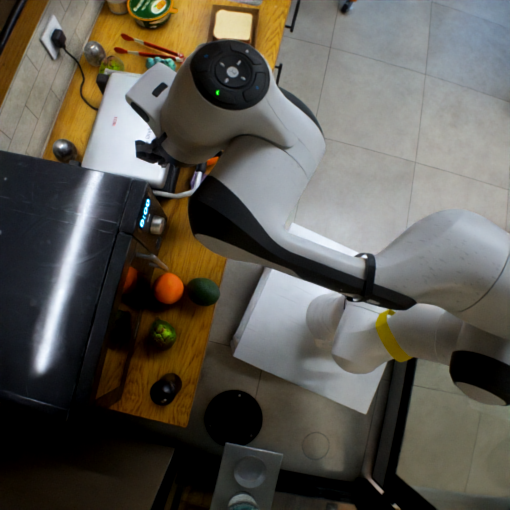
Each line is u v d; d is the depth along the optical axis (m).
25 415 1.317
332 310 0.912
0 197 0.733
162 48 1.091
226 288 1.919
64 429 1.565
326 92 2.108
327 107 2.094
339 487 1.705
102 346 0.705
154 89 0.438
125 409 0.960
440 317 0.610
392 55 2.170
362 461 1.823
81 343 0.700
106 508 1.038
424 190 2.048
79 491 1.091
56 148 0.975
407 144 2.085
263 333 1.116
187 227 1.037
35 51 0.887
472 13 2.260
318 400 1.858
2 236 0.722
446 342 0.588
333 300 0.958
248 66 0.323
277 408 1.844
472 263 0.360
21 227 0.726
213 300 0.942
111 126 0.936
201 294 0.934
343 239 1.985
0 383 0.681
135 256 0.793
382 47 2.175
